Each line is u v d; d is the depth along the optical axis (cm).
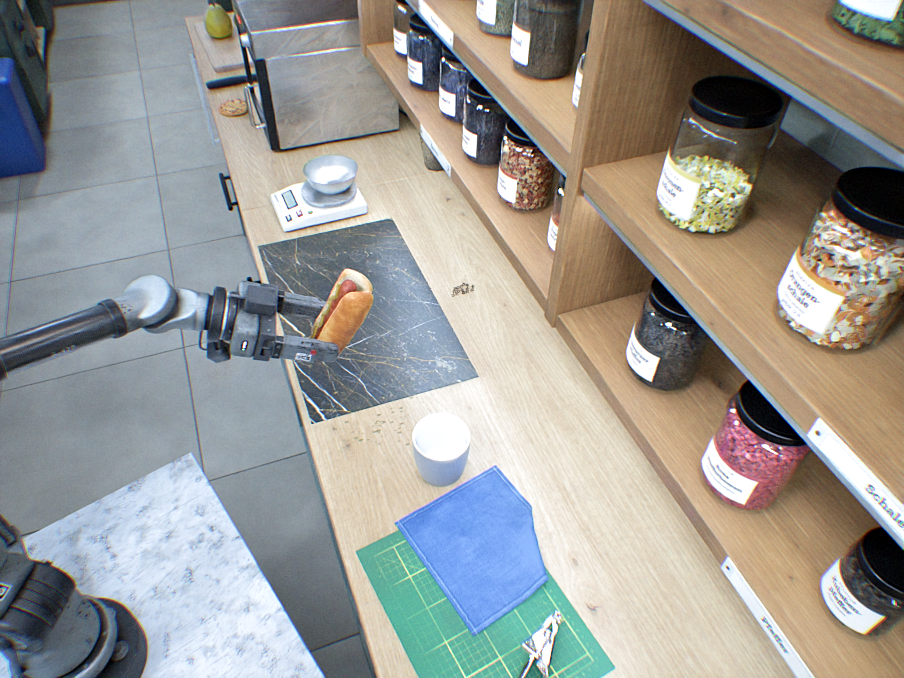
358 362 121.2
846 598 59.3
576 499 102.6
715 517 69.4
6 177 321.5
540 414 113.8
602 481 104.8
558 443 109.7
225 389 233.3
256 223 149.6
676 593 92.6
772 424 62.2
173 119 362.4
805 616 62.5
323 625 178.0
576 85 80.3
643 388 81.3
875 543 58.0
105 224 297.3
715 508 70.2
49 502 202.1
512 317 130.0
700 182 61.6
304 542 194.3
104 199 310.4
